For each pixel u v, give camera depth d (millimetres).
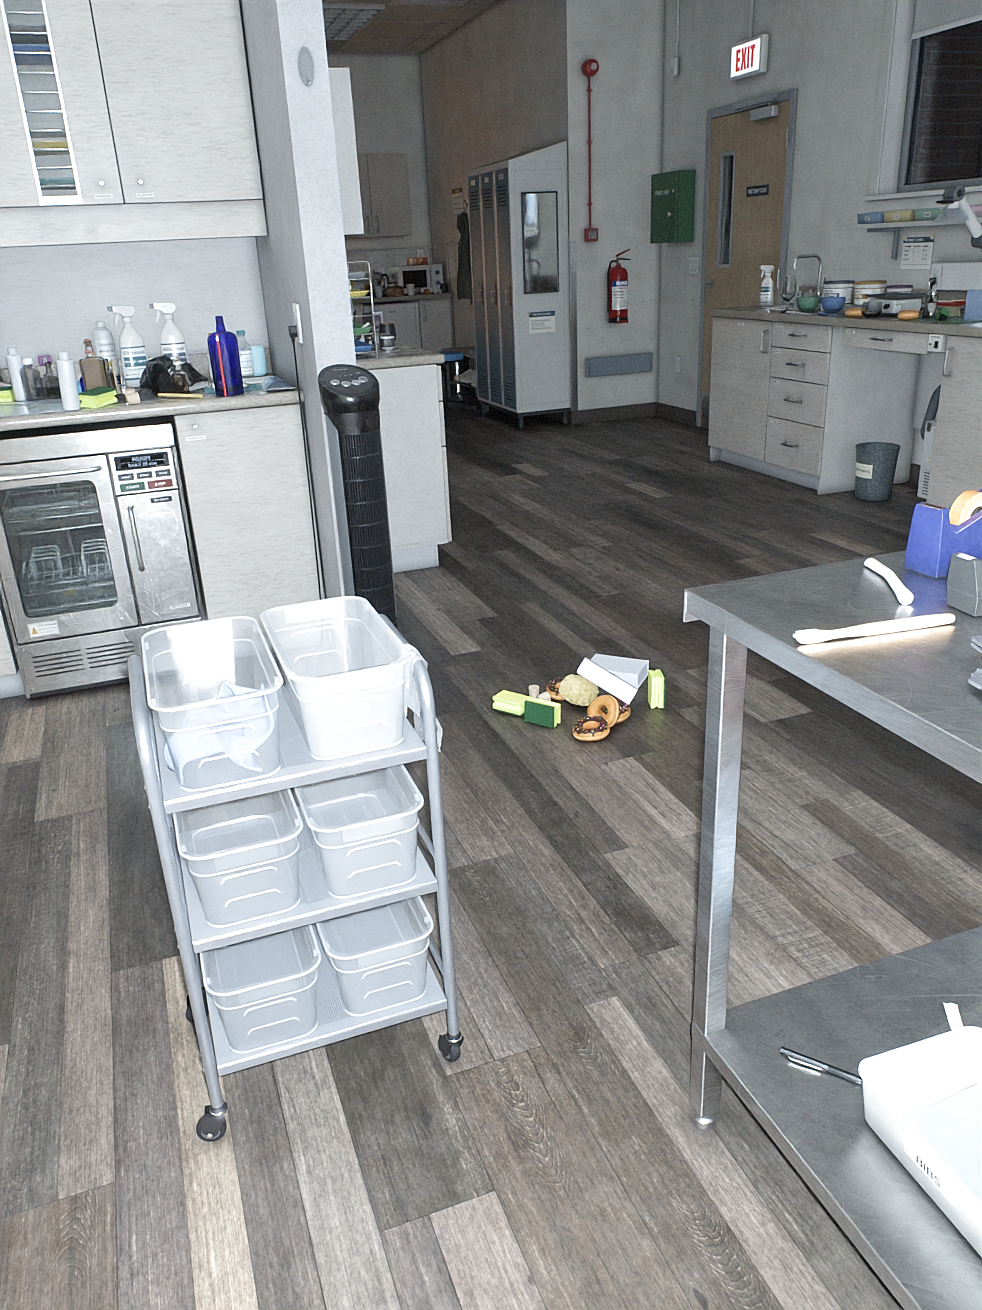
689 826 2375
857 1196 1225
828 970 1890
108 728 3030
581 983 1889
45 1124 1637
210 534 3264
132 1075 1727
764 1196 1453
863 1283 1326
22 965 2015
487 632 3635
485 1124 1596
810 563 4211
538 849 2314
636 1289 1333
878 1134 1297
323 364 2915
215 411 3139
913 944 1947
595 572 4235
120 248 3430
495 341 7706
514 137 7787
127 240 3153
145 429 3072
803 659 1040
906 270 5225
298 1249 1410
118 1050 1784
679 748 2740
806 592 1210
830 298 5082
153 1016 1860
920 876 2150
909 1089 1351
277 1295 1349
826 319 4938
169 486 3155
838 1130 1316
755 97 6123
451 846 2343
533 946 1995
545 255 7188
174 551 3234
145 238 3168
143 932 2096
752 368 5614
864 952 1932
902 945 1946
